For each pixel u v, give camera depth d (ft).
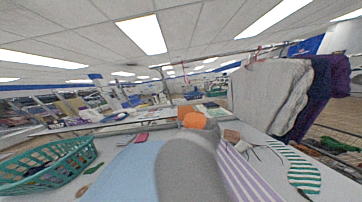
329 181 1.228
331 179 1.245
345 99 7.285
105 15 2.759
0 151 7.757
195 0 2.749
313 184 1.218
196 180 0.273
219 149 2.048
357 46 7.008
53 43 3.689
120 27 3.372
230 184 1.365
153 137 2.963
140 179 1.656
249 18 4.150
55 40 3.529
